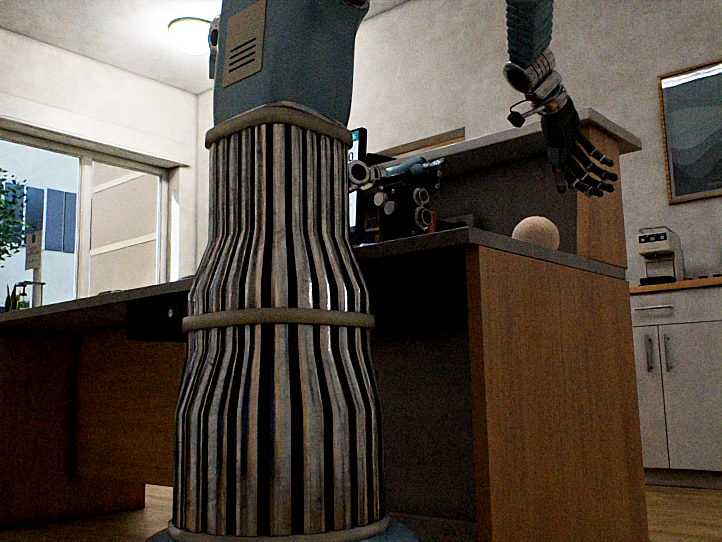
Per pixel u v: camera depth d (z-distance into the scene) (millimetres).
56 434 2794
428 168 1849
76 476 2834
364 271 1563
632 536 1650
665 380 3314
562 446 1446
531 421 1364
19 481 2670
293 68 1223
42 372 2781
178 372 2449
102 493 2906
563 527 1410
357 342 1220
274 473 1071
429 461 2120
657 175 3904
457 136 4934
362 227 2014
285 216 1213
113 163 6193
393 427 2217
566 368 1498
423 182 1486
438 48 4952
